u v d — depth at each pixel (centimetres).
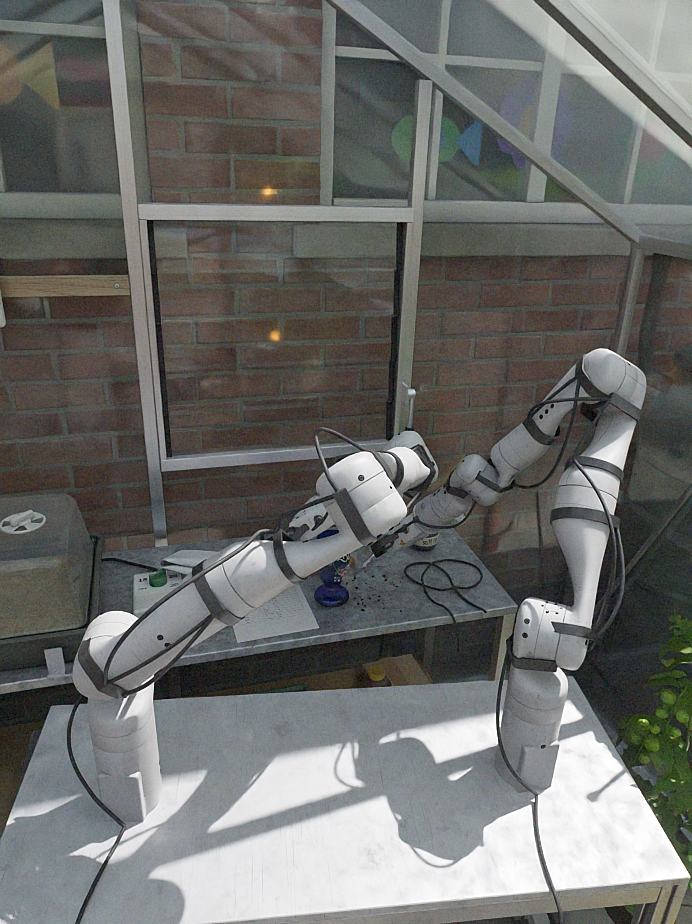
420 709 129.2
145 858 100.4
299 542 91.5
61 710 125.9
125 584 153.4
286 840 103.8
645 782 145.8
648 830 107.5
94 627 96.9
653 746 129.6
